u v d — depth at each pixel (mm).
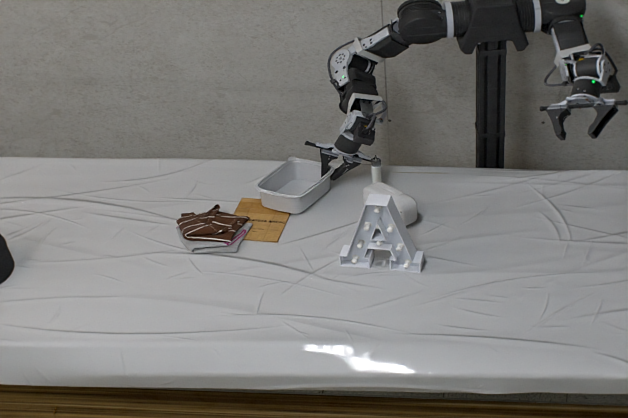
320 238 3380
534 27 3393
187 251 3365
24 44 4000
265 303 3188
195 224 3401
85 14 3895
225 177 3609
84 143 4230
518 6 3375
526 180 3517
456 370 2974
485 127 3631
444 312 3129
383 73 3886
